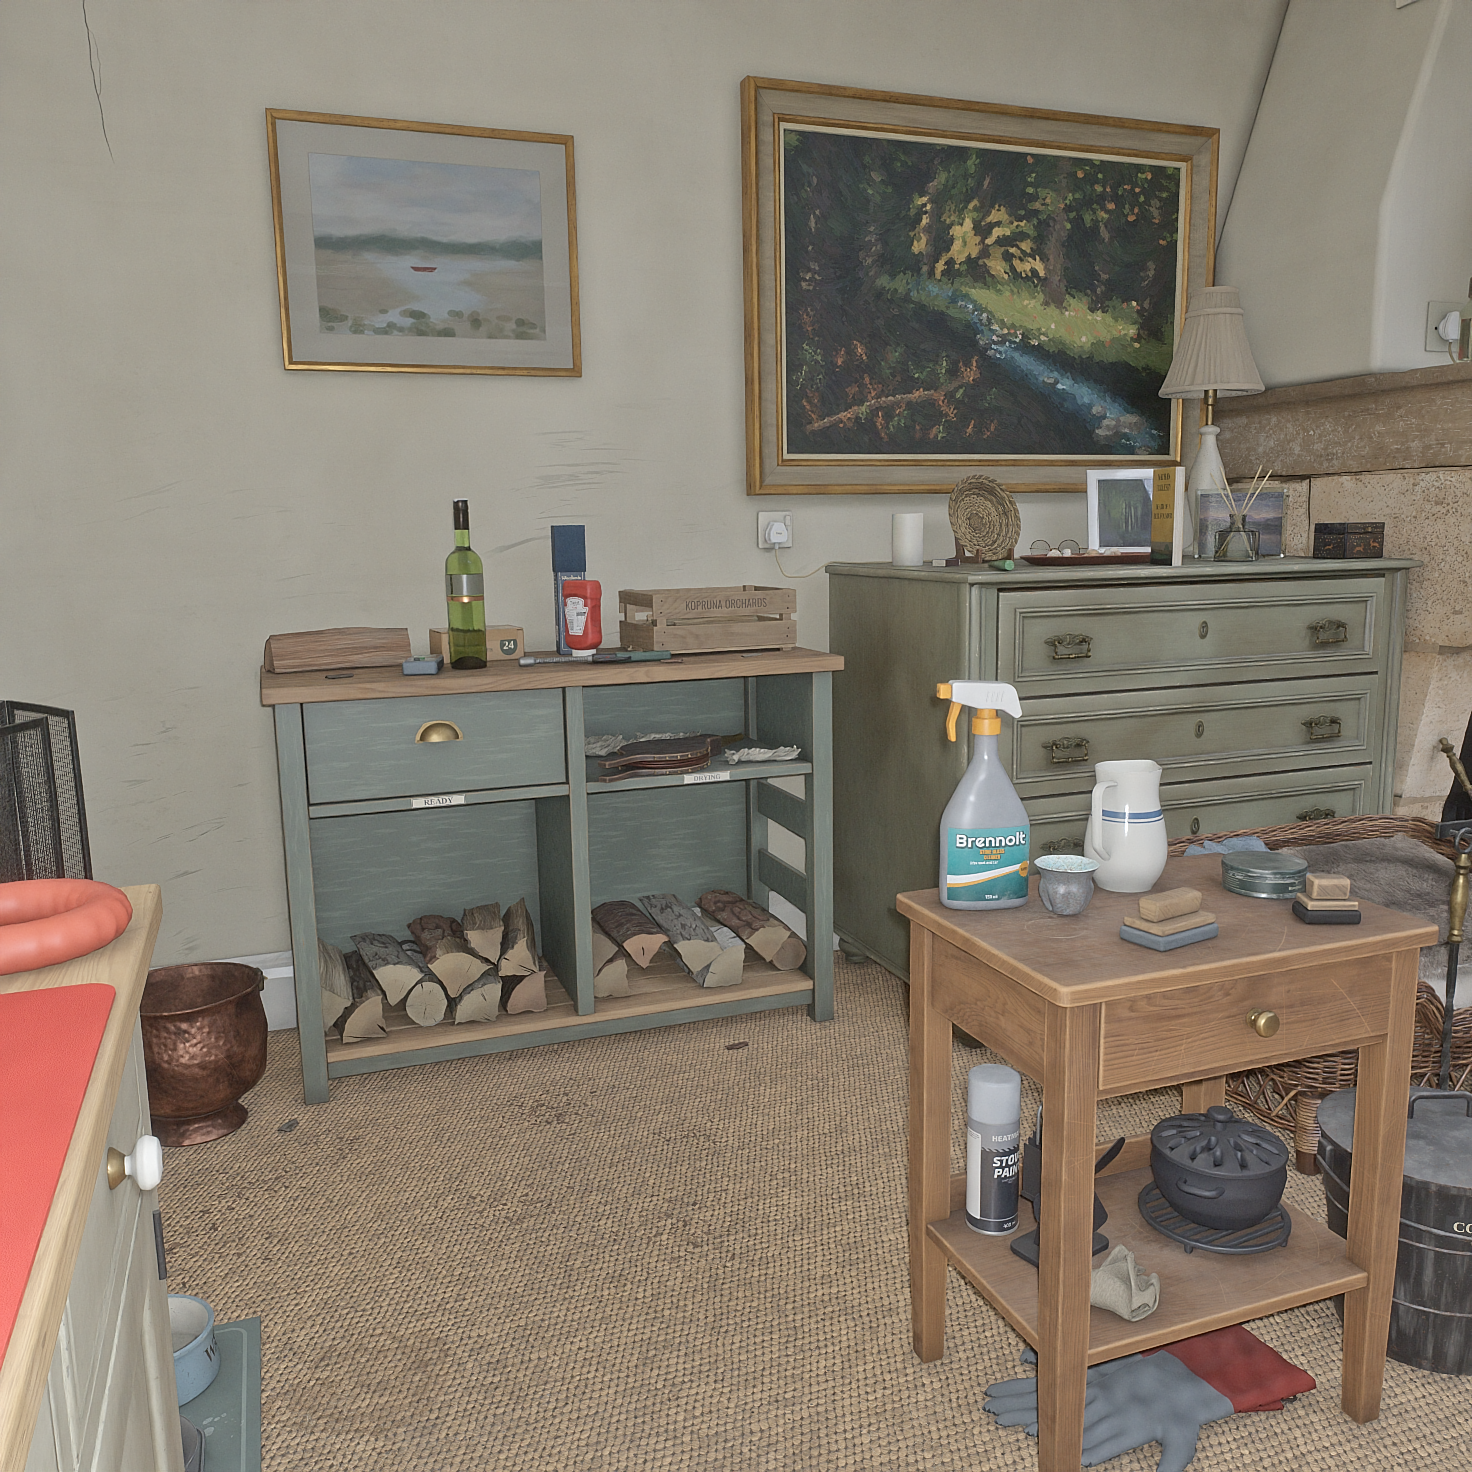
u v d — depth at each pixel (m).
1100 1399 1.516
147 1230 0.942
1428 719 2.910
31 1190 0.532
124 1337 0.791
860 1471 1.461
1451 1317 1.585
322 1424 1.553
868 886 2.960
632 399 2.874
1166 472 2.631
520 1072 2.547
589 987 2.580
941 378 3.113
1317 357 3.047
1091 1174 1.313
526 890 2.920
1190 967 1.302
